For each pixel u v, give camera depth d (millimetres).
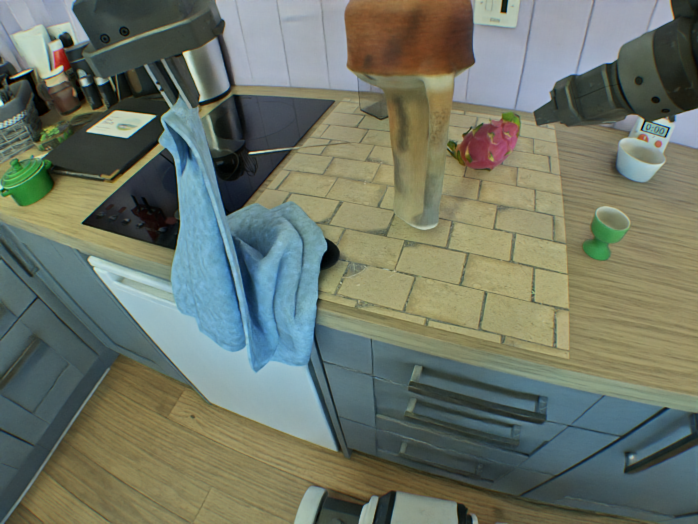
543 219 527
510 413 456
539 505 981
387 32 340
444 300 442
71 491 1049
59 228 595
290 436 1195
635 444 487
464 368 478
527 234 508
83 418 1242
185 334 778
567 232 508
